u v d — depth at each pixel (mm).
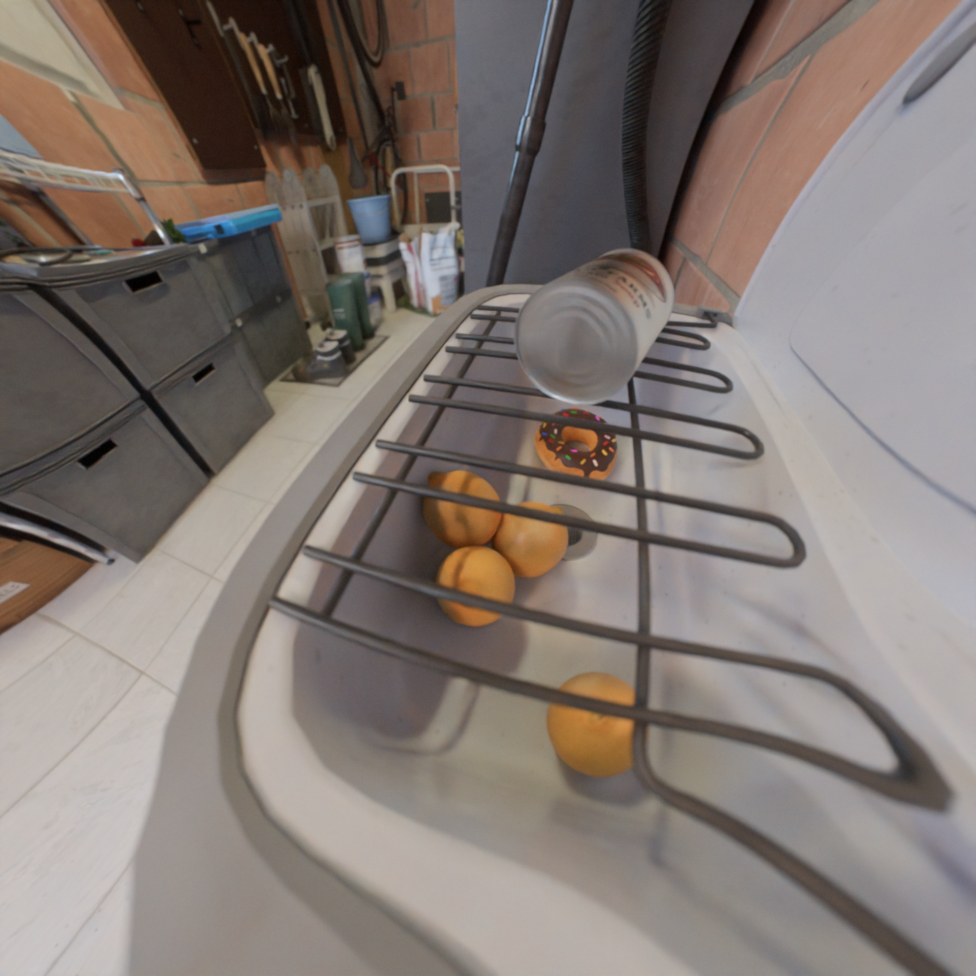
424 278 1895
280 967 66
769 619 163
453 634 252
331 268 2122
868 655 111
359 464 189
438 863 77
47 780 577
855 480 156
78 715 639
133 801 544
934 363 133
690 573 262
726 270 370
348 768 102
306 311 2075
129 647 737
